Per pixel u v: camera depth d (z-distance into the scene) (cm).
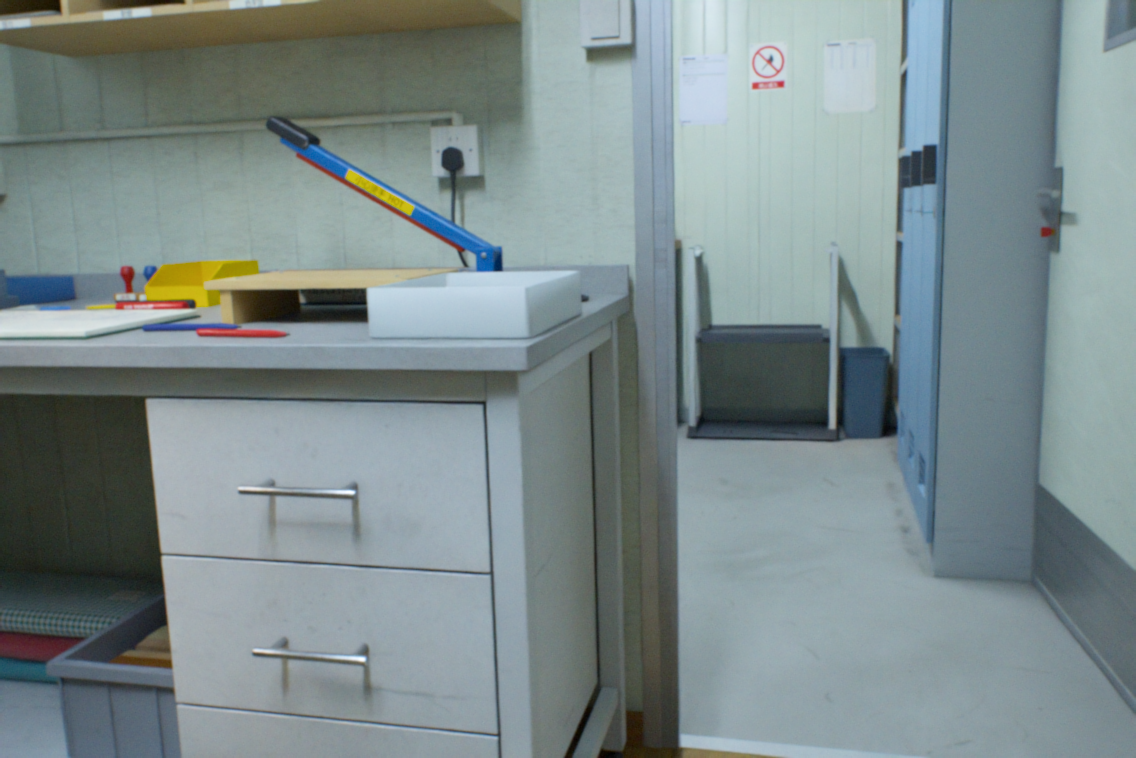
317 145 155.7
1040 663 214.4
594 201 171.2
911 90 316.1
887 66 419.9
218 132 185.6
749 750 183.3
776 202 439.8
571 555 157.2
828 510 325.4
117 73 188.4
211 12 153.3
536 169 172.6
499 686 119.4
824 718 194.3
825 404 449.6
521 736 119.8
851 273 437.4
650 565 179.6
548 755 144.3
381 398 117.1
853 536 299.4
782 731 189.9
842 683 208.2
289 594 124.3
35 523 210.7
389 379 116.4
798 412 452.3
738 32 431.6
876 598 252.2
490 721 120.7
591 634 172.6
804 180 435.5
